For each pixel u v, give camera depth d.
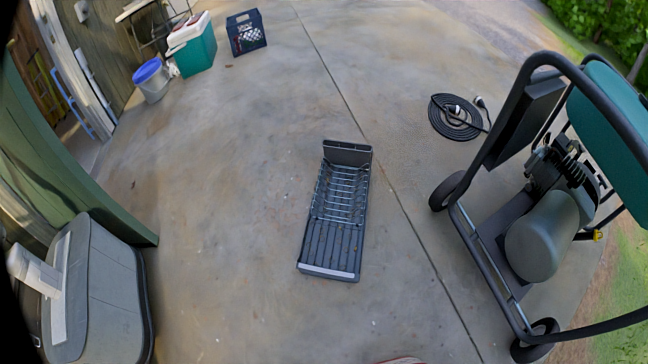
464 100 1.324
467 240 0.657
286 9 2.417
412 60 1.615
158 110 1.190
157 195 0.789
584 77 0.222
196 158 0.951
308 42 1.745
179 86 1.373
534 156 0.704
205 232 0.729
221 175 0.904
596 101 0.209
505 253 0.600
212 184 0.869
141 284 0.429
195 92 1.310
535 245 0.434
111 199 0.413
